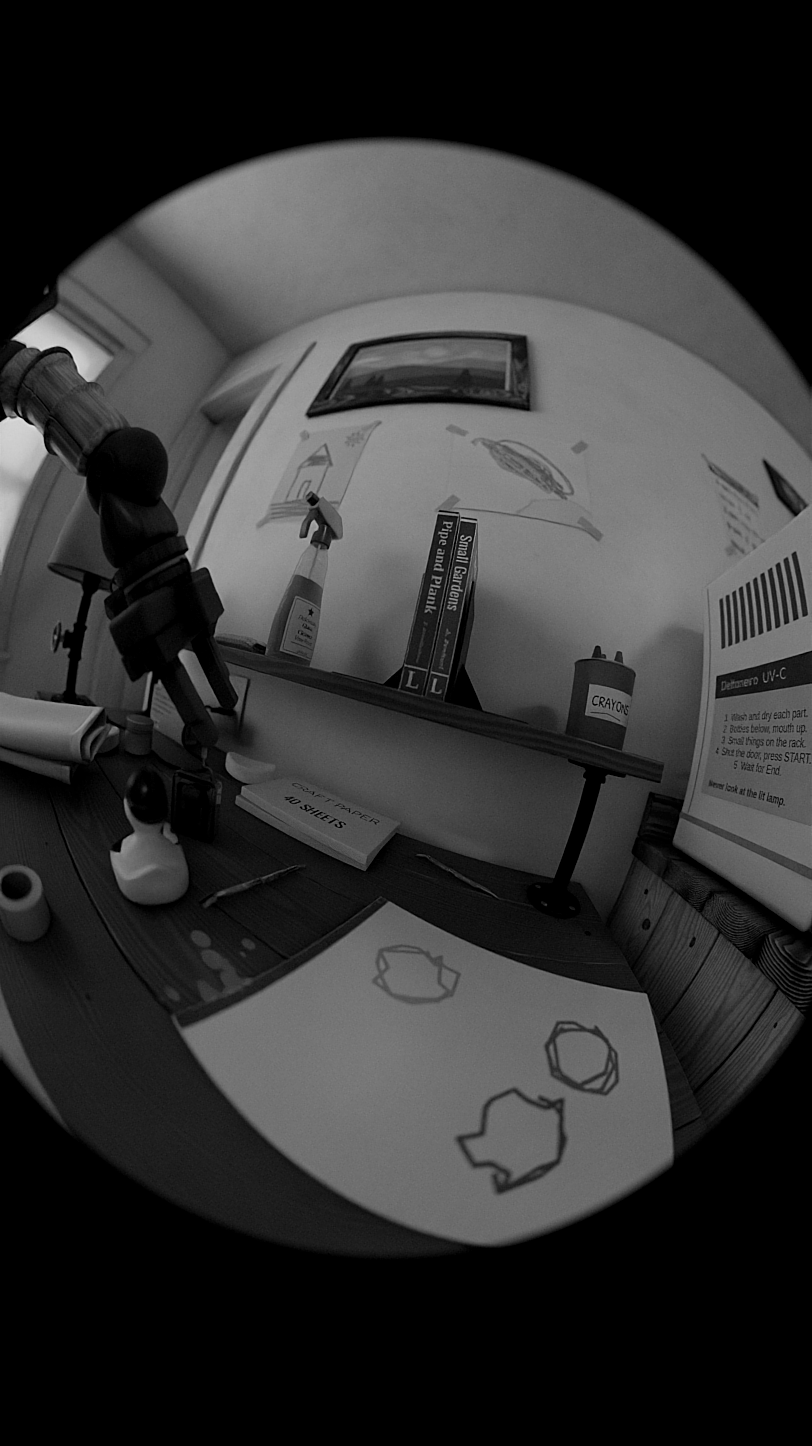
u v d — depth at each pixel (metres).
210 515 0.645
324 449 0.556
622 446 0.355
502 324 0.444
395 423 0.508
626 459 0.354
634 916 0.260
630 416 0.341
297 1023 0.098
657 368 0.282
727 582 0.193
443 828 0.427
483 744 0.420
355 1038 0.097
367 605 0.489
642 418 0.330
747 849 0.113
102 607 0.871
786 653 0.093
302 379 0.636
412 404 0.501
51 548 0.525
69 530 0.206
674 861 0.222
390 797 0.455
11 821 0.082
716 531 0.282
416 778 0.445
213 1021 0.077
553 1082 0.060
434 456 0.474
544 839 0.380
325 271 0.438
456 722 0.269
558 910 0.256
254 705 0.546
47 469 0.345
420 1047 0.096
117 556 0.135
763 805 0.107
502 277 0.371
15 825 0.083
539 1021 0.110
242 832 0.291
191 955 0.116
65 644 0.266
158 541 0.154
